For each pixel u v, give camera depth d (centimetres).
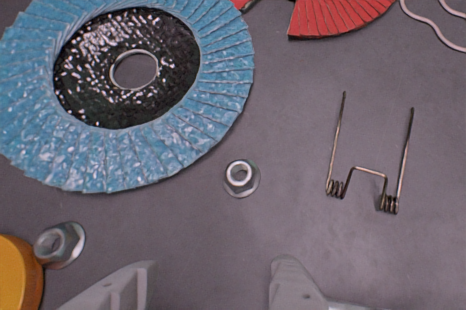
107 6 20.4
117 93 19.4
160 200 17.3
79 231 16.5
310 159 18.3
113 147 17.4
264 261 16.2
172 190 17.5
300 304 8.1
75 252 16.2
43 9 20.2
